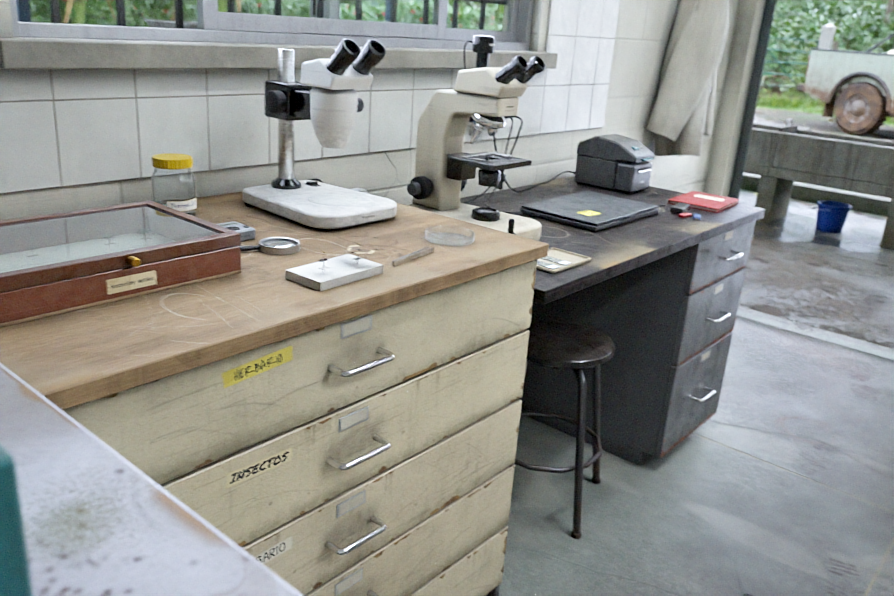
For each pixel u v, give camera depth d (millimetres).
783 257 4717
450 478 1418
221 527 1022
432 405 1314
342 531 1219
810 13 37948
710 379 2445
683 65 2891
